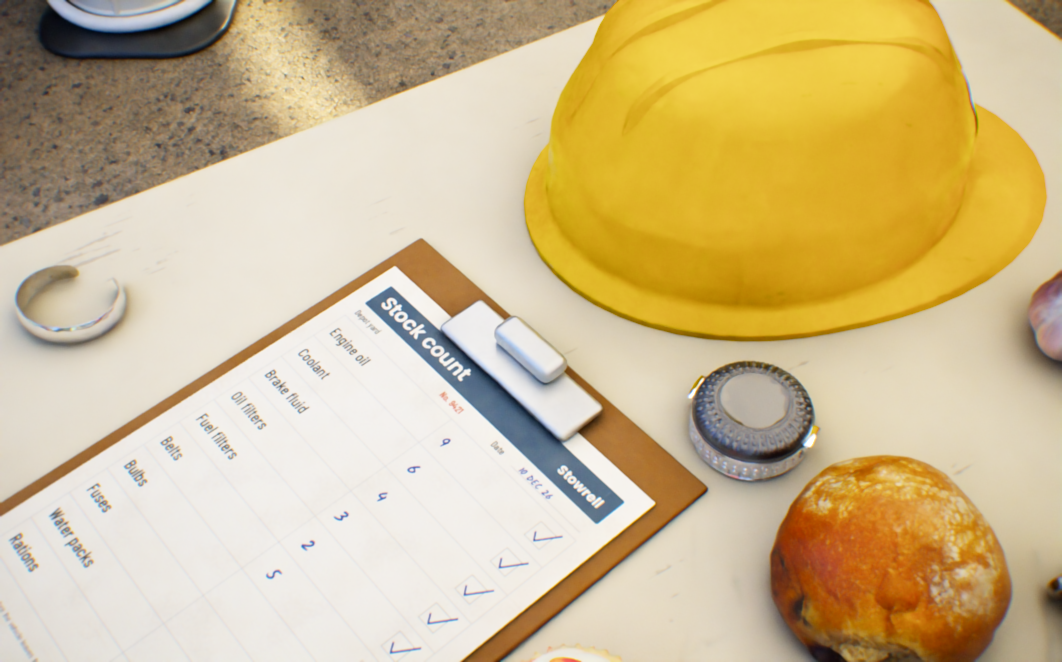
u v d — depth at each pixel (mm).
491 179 744
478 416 626
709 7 610
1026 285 667
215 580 575
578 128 648
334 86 1972
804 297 645
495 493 596
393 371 648
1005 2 825
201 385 652
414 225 724
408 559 576
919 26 612
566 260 686
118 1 2013
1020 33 802
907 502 515
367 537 585
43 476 621
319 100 1952
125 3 2017
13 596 576
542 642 552
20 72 2044
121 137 1923
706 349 652
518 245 708
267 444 623
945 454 602
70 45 2057
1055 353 618
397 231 721
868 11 607
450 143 767
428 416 628
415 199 737
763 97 587
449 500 595
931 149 619
